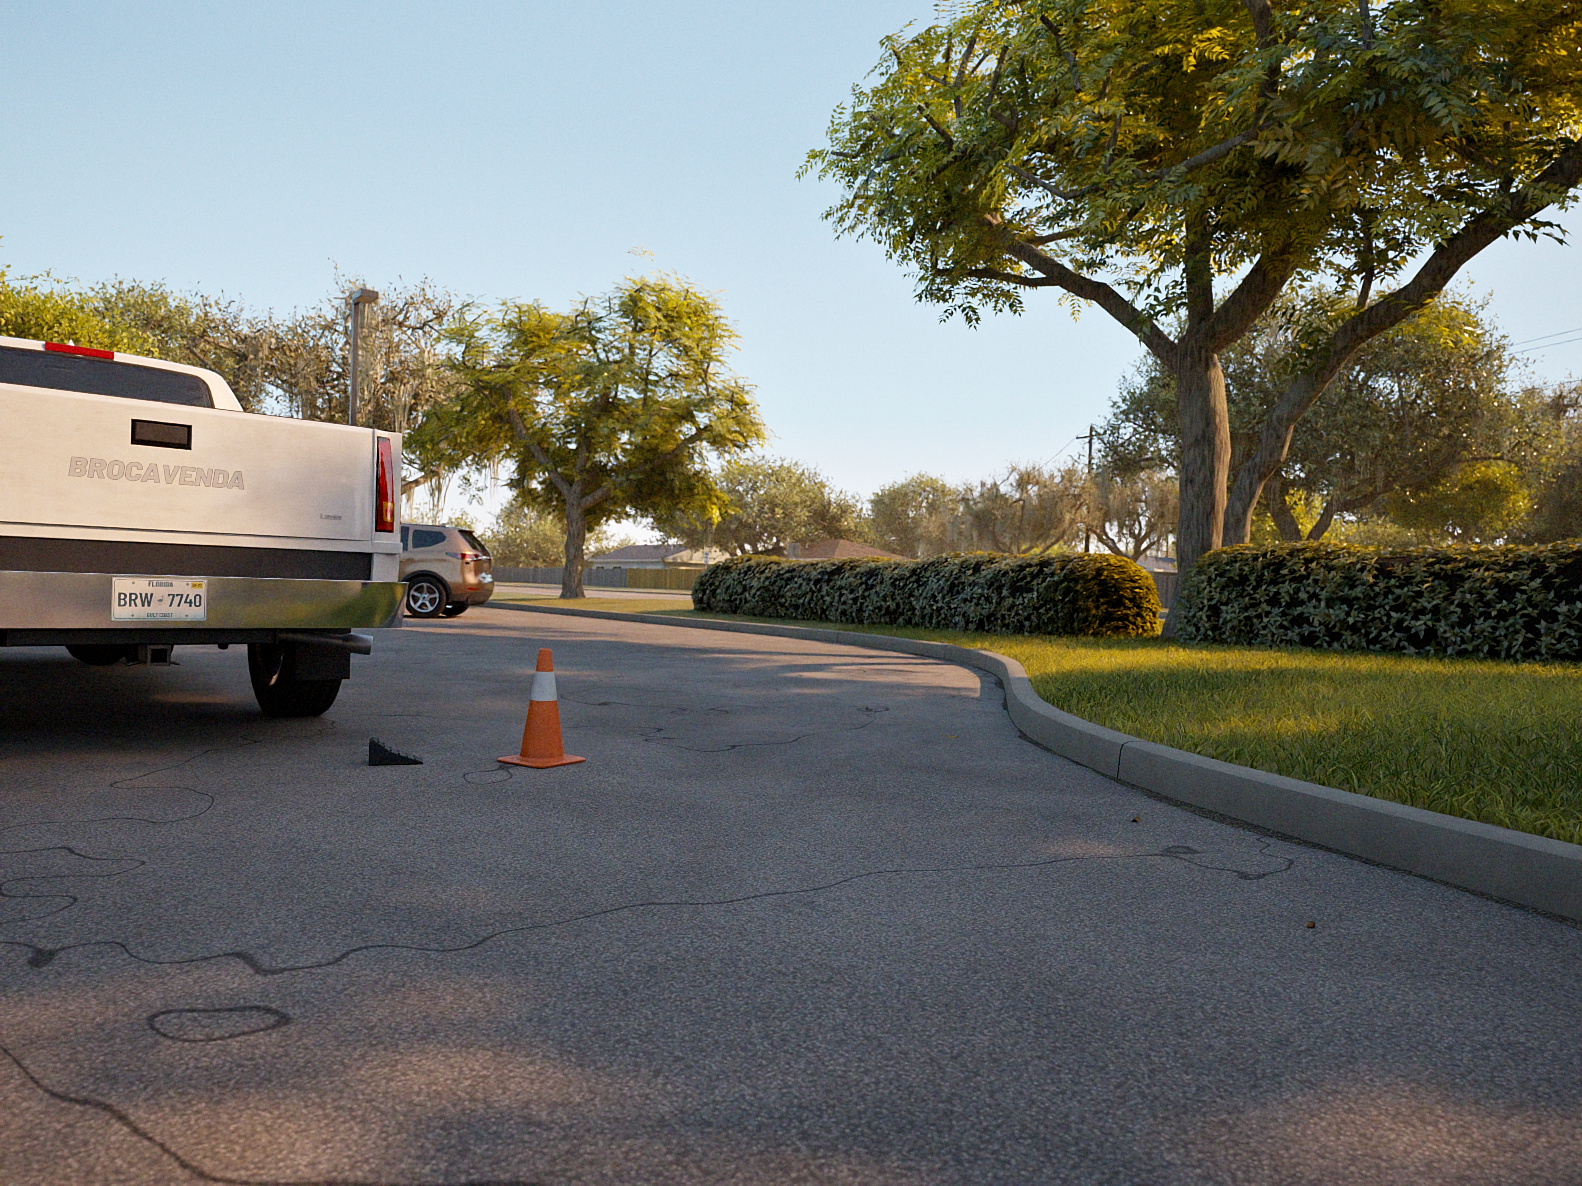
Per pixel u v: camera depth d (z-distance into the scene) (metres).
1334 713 4.766
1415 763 3.761
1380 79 7.963
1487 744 3.943
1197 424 11.818
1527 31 9.201
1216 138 10.767
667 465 27.459
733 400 25.923
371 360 32.052
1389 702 5.094
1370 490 43.283
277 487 4.266
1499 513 41.240
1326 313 41.934
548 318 29.069
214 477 4.113
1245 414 42.637
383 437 4.589
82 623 3.805
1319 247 9.678
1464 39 7.494
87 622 3.815
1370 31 7.781
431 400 33.246
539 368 28.247
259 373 32.890
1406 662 7.363
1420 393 39.876
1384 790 3.384
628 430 27.599
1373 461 40.375
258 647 5.577
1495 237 9.182
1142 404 44.998
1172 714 5.014
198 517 4.081
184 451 4.043
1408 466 43.242
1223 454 11.759
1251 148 11.063
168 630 4.114
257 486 4.216
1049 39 10.588
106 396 3.882
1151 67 11.736
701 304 25.868
